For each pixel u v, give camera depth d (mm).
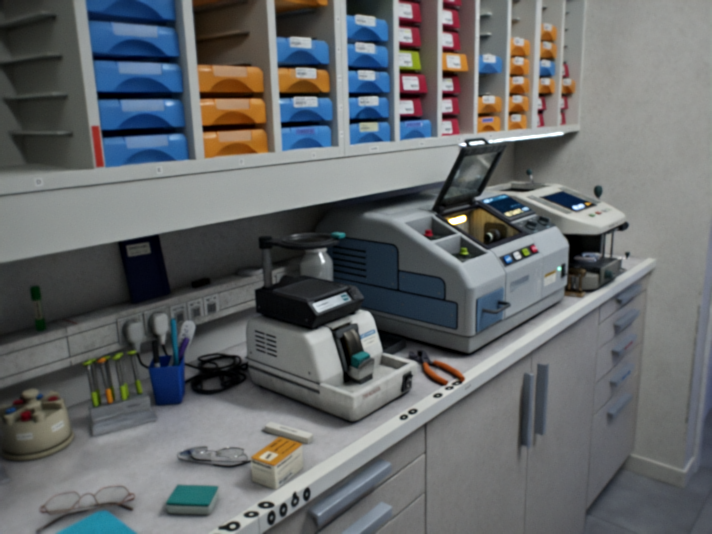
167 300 1394
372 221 1611
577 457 2075
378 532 1229
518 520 1762
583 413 2061
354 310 1354
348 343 1281
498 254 1595
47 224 970
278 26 1494
